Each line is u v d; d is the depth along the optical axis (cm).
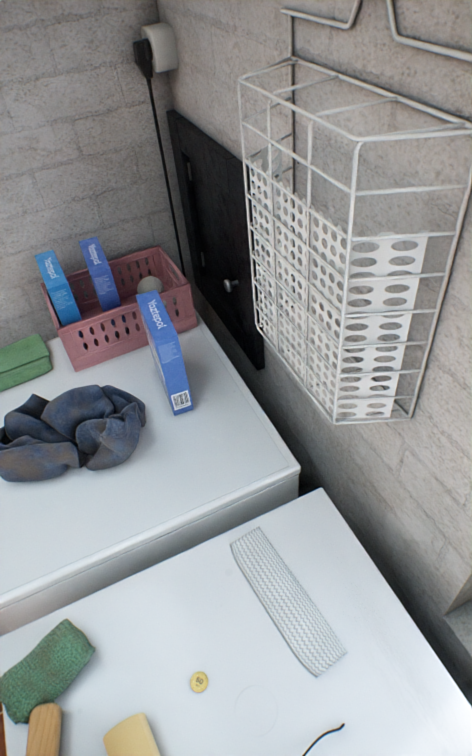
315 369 62.3
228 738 59.2
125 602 72.0
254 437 92.2
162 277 127.1
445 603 70.1
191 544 87.7
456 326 48.0
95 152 104.4
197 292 139.3
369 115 48.7
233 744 58.8
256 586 71.9
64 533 81.2
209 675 64.3
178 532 83.1
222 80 77.7
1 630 79.1
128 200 114.1
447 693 60.6
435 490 62.1
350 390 74.9
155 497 84.7
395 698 60.7
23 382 107.7
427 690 61.0
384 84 45.3
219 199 97.5
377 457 74.3
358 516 89.9
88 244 107.4
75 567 77.1
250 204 82.6
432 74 39.8
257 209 61.2
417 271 46.2
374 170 51.1
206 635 67.8
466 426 51.9
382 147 48.7
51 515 83.8
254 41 64.2
